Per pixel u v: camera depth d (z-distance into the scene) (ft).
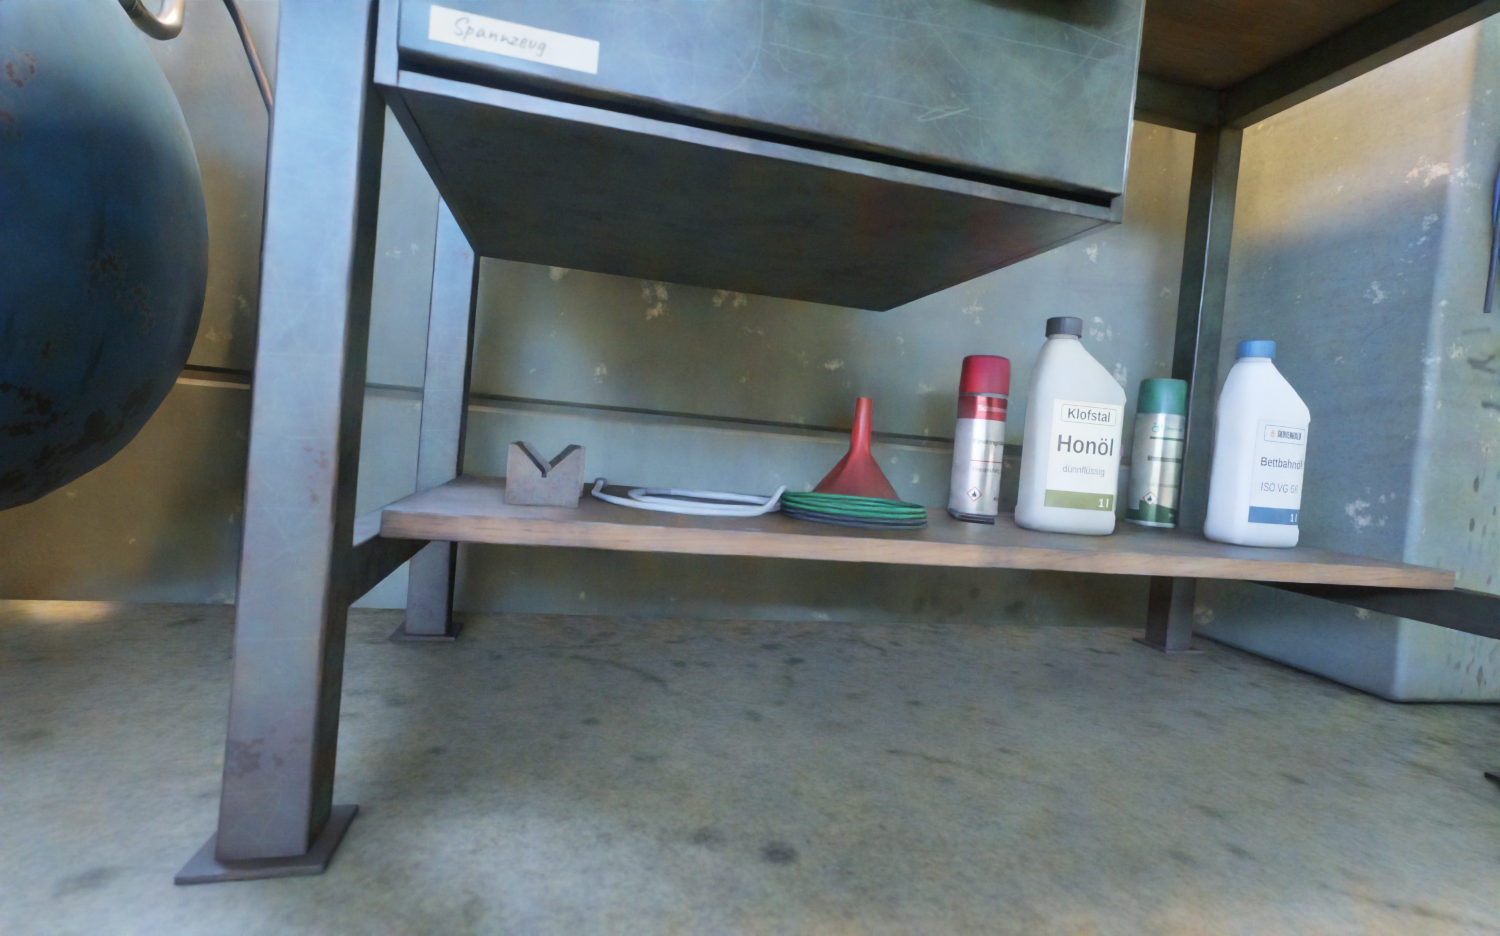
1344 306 3.414
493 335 3.232
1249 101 3.459
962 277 2.428
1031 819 1.784
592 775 1.812
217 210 2.960
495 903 1.300
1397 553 3.115
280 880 1.317
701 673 2.679
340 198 1.341
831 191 1.724
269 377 1.324
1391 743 2.587
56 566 2.877
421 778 1.721
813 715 2.356
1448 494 3.097
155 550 2.952
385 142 3.098
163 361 2.162
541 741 1.980
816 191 1.733
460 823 1.545
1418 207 3.159
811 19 1.510
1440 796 2.170
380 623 2.935
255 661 1.336
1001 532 2.468
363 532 1.735
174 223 2.083
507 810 1.613
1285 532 2.778
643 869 1.440
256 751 1.342
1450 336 3.064
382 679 2.329
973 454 3.190
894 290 2.709
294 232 1.325
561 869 1.416
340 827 1.465
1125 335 4.028
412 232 3.136
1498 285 3.115
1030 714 2.542
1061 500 2.617
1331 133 3.552
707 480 3.491
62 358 1.776
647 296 3.389
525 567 3.303
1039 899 1.458
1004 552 2.076
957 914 1.386
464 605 3.245
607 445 3.371
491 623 3.083
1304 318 3.594
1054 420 2.614
